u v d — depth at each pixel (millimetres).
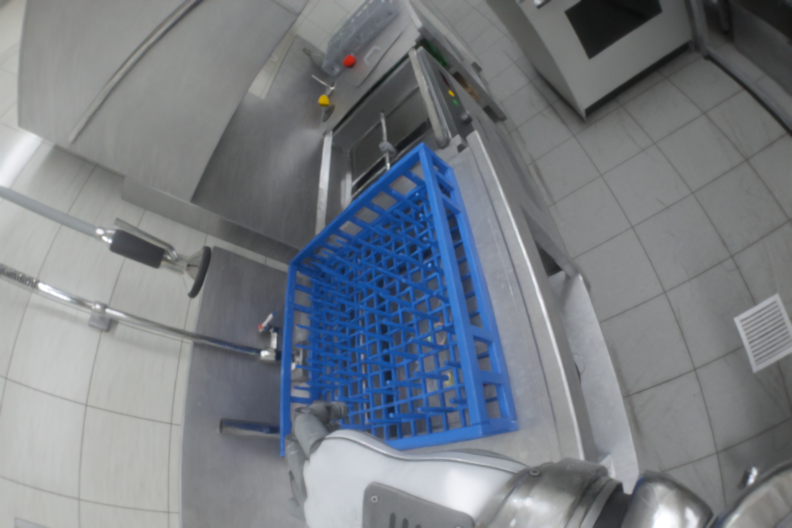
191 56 423
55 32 263
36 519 233
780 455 454
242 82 494
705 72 912
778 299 607
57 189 510
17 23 368
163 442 530
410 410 513
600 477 71
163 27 343
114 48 352
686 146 971
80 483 350
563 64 1091
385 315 612
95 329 511
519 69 1823
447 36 1869
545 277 459
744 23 599
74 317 479
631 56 1027
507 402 391
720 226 825
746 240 738
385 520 89
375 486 95
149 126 515
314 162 1182
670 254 959
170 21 339
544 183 1470
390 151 1042
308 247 796
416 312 499
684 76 997
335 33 1779
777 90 628
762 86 687
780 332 579
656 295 965
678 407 790
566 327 1013
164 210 723
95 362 485
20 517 205
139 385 545
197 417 587
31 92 325
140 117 490
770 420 527
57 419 370
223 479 560
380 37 1330
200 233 819
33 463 287
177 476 516
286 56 1500
